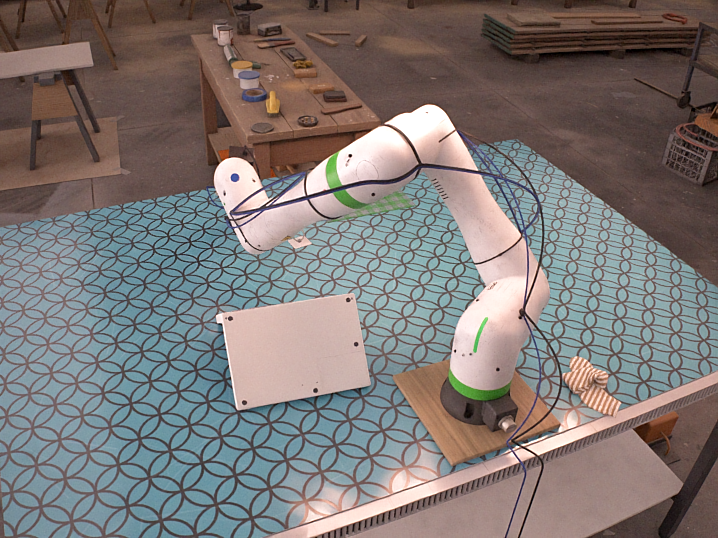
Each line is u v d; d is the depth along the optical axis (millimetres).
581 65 6386
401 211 2179
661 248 2074
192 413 1456
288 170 3866
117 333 1652
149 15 7207
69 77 4488
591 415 1497
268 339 1489
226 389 1519
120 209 2124
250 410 1472
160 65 5881
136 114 4991
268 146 2912
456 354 1401
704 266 3661
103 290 1787
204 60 3587
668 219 4062
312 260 1939
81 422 1416
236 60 3476
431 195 2272
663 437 2607
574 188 2364
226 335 1469
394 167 1275
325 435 1425
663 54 6917
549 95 5659
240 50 3722
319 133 2931
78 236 1991
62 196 3981
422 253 1991
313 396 1498
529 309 1405
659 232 3931
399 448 1405
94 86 5445
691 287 1911
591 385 1570
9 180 4114
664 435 2555
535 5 8246
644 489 2155
